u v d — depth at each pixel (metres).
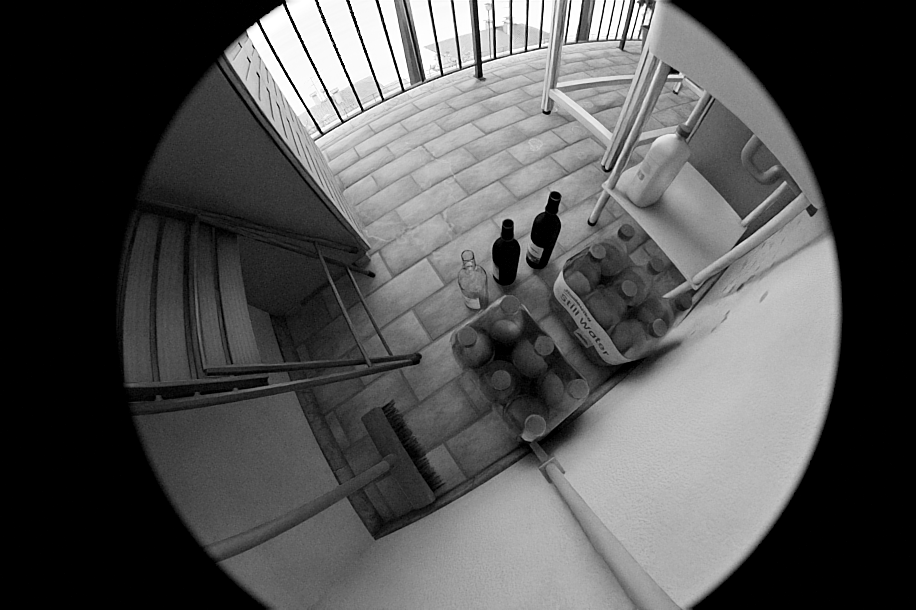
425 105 1.092
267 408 0.514
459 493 0.566
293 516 0.258
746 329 0.297
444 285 0.806
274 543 0.289
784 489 0.073
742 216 0.648
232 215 0.409
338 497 0.353
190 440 0.265
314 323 0.798
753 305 0.331
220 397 0.233
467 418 0.691
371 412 0.601
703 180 0.663
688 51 0.227
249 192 0.402
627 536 0.161
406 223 0.882
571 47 1.276
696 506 0.135
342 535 0.454
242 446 0.377
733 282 0.521
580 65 1.181
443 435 0.681
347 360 0.473
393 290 0.811
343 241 0.698
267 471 0.398
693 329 0.512
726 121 0.500
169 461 0.197
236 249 0.394
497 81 1.131
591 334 0.594
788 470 0.082
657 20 0.222
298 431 0.572
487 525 0.344
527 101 1.058
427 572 0.275
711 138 0.591
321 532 0.409
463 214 0.876
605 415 0.481
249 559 0.217
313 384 0.367
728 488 0.123
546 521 0.267
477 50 0.981
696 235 0.604
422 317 0.780
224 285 0.335
